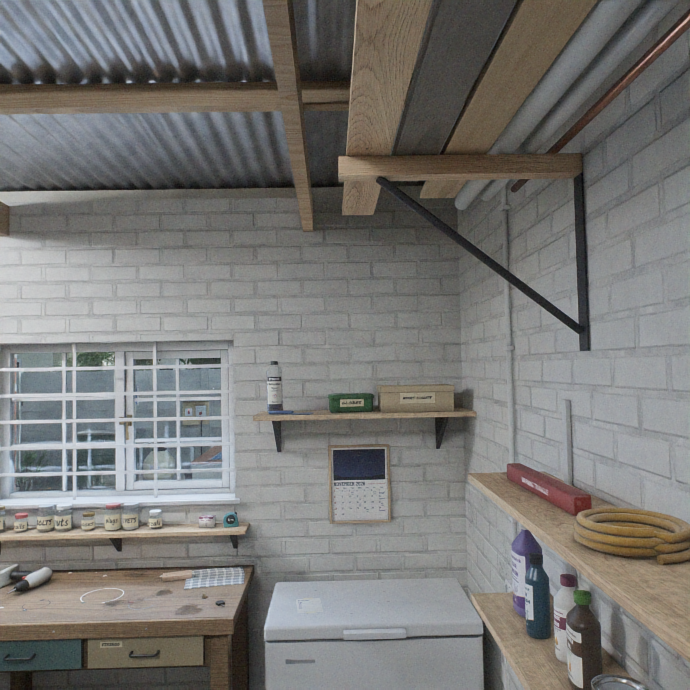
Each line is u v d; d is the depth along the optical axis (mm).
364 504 2964
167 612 2384
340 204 3029
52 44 1808
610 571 950
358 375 2996
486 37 984
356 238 3024
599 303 1457
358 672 2352
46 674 2909
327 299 3009
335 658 2352
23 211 2998
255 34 1779
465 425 2948
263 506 2961
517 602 1662
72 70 1952
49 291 2984
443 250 3030
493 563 2476
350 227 3026
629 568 962
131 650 2325
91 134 2398
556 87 1174
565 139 1449
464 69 1089
